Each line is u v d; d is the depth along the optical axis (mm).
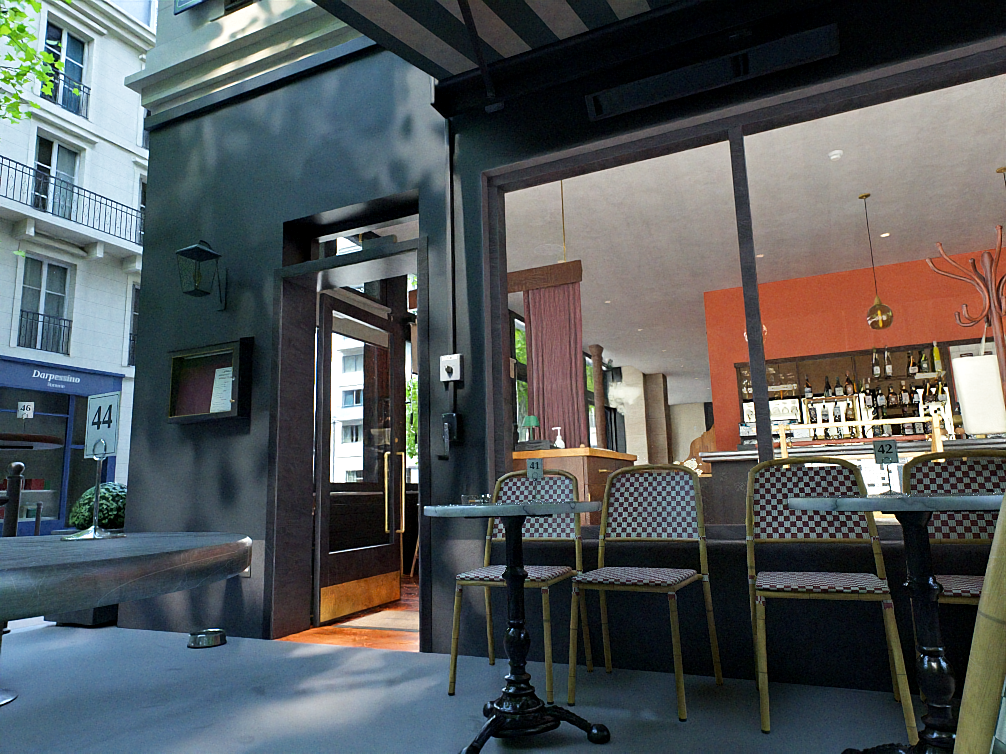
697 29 3120
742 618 2751
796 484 2661
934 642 1669
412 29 2974
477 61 3157
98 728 2370
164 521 4257
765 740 2063
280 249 4165
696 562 2858
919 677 1672
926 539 1713
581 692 2603
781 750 1983
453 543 3363
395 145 3890
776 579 2307
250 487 3991
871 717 2242
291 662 3227
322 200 4073
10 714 2570
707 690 2583
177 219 4621
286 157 4256
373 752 2058
